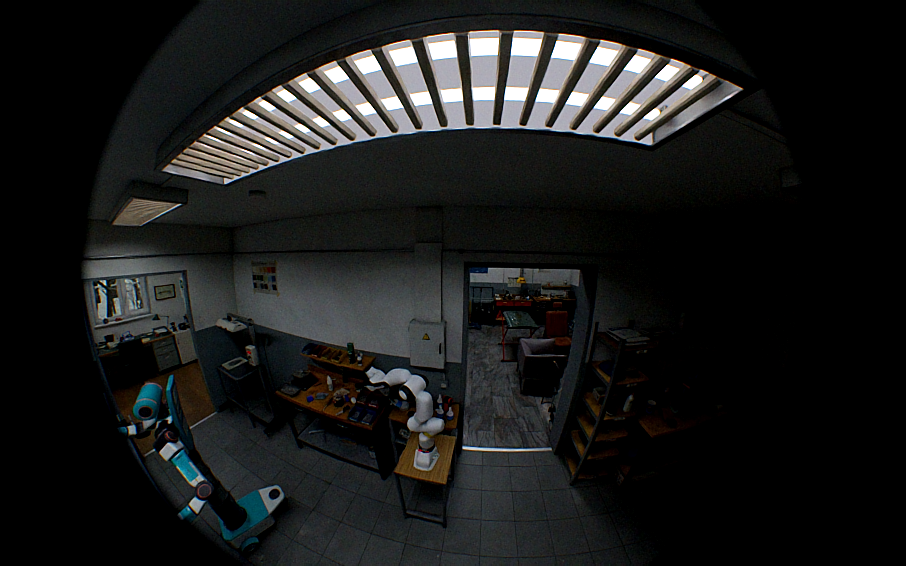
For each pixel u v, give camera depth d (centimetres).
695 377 93.2
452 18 15.7
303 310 199.3
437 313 170.1
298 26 17.4
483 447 191.8
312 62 19.5
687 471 92.7
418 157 75.3
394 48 24.6
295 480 120.9
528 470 154.0
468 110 35.7
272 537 65.2
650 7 11.0
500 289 658.6
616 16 12.4
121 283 147.8
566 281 614.0
